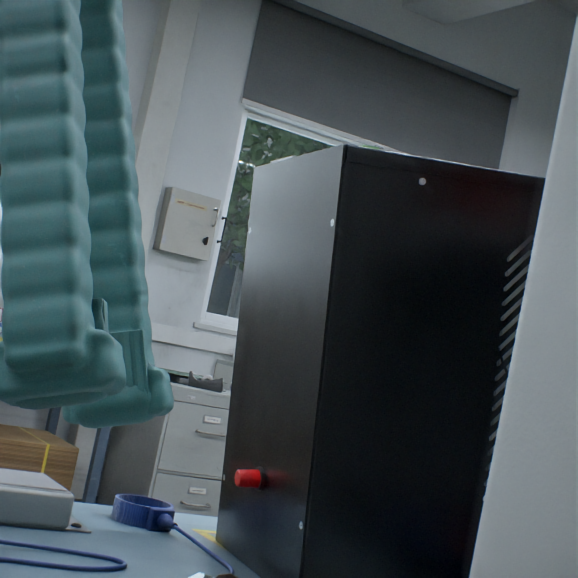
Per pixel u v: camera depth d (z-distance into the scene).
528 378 0.213
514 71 6.015
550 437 0.205
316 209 0.830
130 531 0.942
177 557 0.876
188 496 4.482
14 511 0.862
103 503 4.787
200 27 5.031
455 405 0.833
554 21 6.148
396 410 0.813
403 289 0.813
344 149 0.793
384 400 0.809
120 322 0.535
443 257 0.826
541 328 0.213
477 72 5.882
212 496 4.538
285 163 0.906
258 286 0.938
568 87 0.221
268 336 0.901
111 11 0.564
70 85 0.453
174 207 4.921
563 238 0.213
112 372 0.426
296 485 0.809
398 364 0.813
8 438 4.037
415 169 0.815
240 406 0.950
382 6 5.543
